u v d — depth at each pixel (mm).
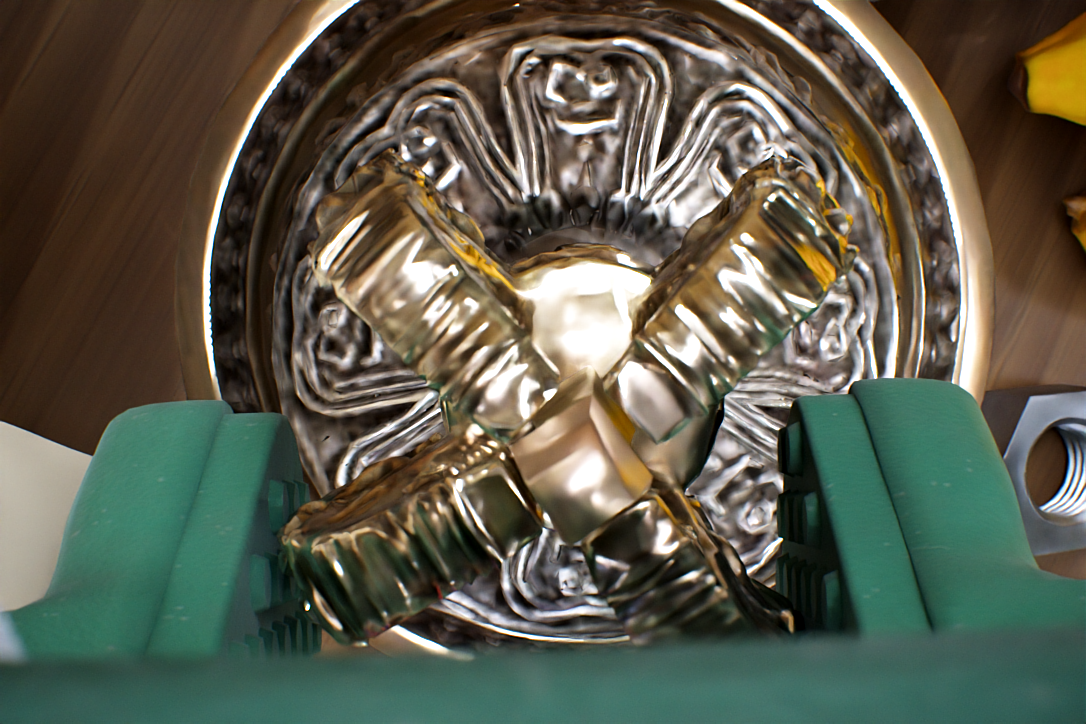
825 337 175
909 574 98
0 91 334
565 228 171
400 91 177
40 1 336
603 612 179
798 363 175
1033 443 387
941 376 223
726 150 174
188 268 228
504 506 91
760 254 93
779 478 176
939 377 223
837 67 215
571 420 86
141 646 93
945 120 225
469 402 91
